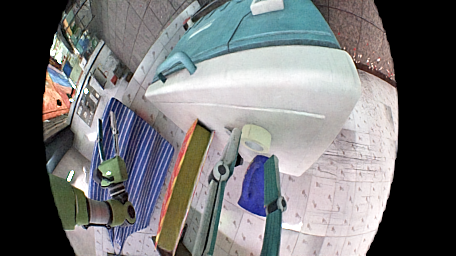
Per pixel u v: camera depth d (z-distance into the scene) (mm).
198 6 645
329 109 68
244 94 121
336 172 279
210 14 350
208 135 272
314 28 74
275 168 129
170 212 206
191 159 242
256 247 351
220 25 220
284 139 152
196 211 589
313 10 89
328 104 66
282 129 134
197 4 634
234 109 152
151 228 467
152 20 867
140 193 396
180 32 572
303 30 82
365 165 147
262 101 116
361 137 208
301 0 115
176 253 400
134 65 2013
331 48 59
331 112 68
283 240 306
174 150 631
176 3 673
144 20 879
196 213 583
